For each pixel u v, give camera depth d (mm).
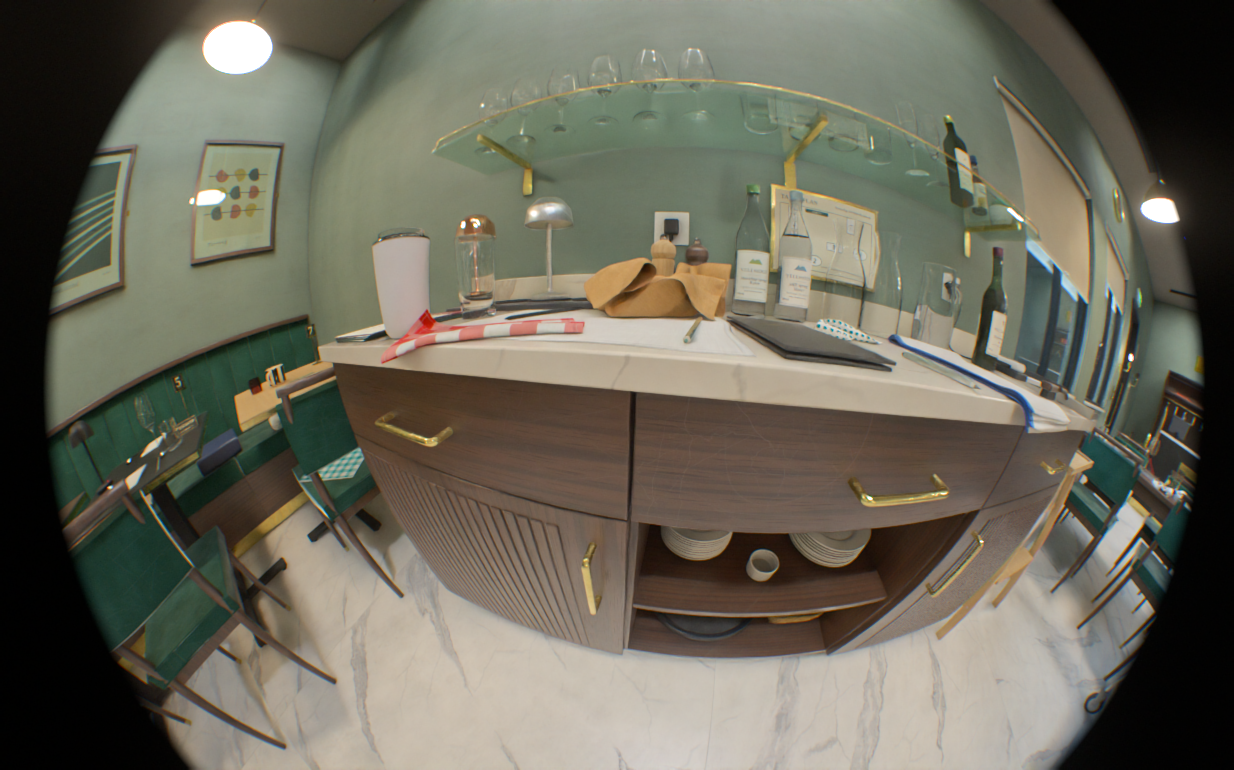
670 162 523
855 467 199
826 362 180
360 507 565
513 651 539
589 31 357
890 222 423
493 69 443
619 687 464
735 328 331
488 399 259
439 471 337
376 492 638
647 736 316
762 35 272
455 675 410
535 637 599
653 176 547
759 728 285
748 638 508
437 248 732
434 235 717
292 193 611
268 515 522
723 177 512
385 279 242
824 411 190
